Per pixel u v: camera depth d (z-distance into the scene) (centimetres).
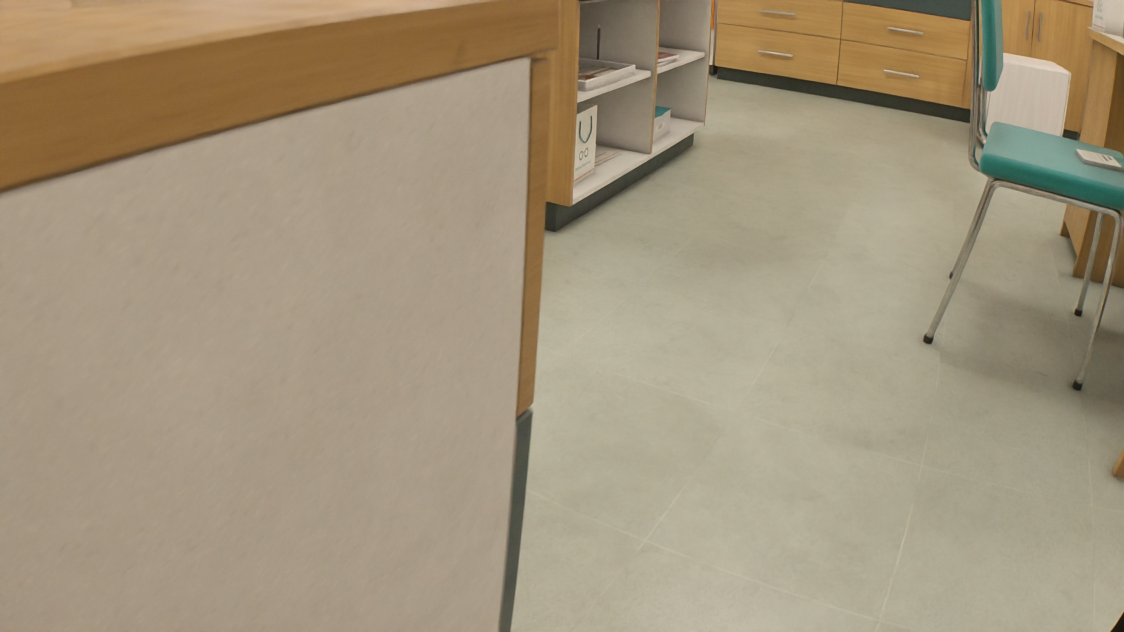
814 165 268.3
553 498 108.0
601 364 145.9
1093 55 164.7
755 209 225.7
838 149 288.8
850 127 324.5
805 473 105.9
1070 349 122.7
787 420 121.0
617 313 166.2
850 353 139.9
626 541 97.0
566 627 81.9
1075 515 75.8
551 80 202.8
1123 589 56.1
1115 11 146.0
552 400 134.6
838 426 116.6
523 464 39.1
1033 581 67.1
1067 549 69.8
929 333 138.2
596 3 249.5
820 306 161.5
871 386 127.0
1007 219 202.5
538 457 118.4
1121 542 65.0
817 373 134.5
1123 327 124.7
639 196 240.8
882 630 69.9
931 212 214.3
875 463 104.5
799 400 126.5
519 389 36.7
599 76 216.4
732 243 201.0
